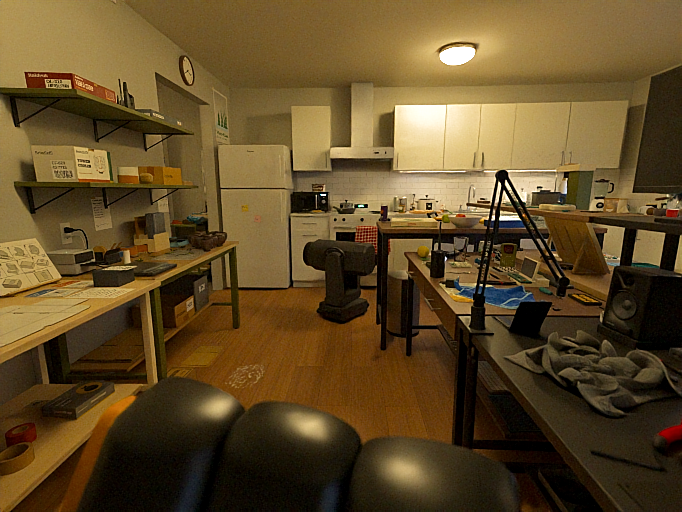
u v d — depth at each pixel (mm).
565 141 4255
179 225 4439
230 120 4599
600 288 1510
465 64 3711
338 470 398
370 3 2499
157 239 2534
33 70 1813
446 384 2228
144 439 450
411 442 411
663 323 979
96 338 2228
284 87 4503
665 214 3522
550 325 1155
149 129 2529
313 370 2397
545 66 3816
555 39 3142
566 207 1455
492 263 2111
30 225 1784
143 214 2705
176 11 2631
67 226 1998
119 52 2454
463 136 4271
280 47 3253
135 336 2295
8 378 1685
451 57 3269
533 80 4294
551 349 966
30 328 1137
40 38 1857
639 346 980
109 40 2359
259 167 4017
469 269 1953
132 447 447
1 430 1446
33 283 1590
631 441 634
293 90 4535
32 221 1795
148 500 423
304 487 389
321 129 4295
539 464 1287
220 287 4331
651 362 815
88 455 496
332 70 3865
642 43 3285
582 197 2527
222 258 4313
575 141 4253
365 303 3436
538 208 1664
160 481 429
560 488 1136
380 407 1993
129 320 2545
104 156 1861
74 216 2053
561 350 945
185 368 2280
